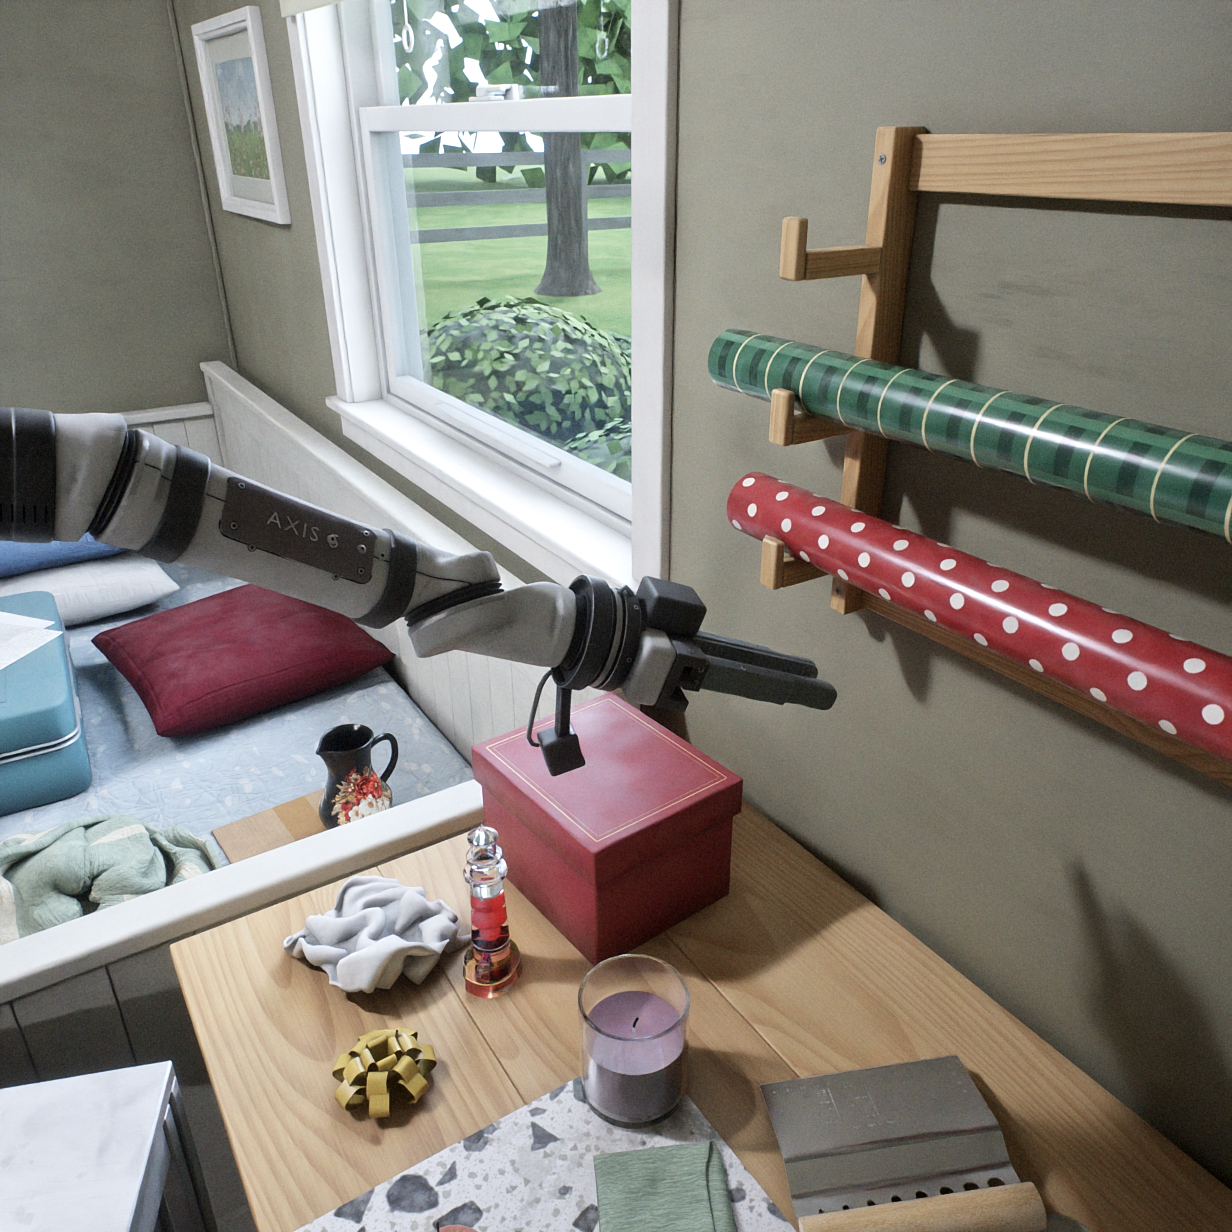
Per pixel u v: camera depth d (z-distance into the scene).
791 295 0.841
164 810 1.442
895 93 0.706
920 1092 0.723
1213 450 0.496
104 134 2.342
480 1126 0.724
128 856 1.173
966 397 0.608
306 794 1.473
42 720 1.406
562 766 0.624
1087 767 0.706
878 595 0.708
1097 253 0.611
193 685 1.572
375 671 1.807
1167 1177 0.688
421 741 1.599
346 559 0.512
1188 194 0.547
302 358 2.137
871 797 0.911
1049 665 0.593
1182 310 0.577
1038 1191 0.679
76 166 2.336
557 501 1.398
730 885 0.950
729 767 1.101
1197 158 0.539
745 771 1.076
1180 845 0.661
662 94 0.901
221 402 2.568
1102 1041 0.755
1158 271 0.583
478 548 1.562
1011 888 0.794
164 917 0.918
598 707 0.991
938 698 0.811
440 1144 0.712
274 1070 0.768
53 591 1.909
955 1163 0.675
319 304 1.945
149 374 2.576
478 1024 0.806
